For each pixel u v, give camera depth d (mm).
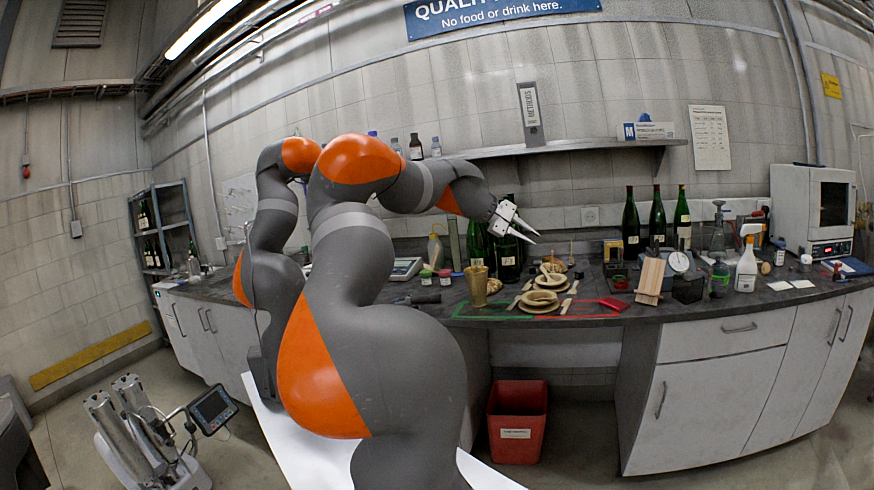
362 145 613
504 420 1216
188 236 2446
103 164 2205
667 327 785
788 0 534
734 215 1062
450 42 1444
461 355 399
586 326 847
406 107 1613
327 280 425
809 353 530
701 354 747
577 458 1215
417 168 775
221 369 1785
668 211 1208
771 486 482
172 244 2893
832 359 456
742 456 747
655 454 863
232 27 1751
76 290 1888
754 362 658
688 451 804
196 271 2127
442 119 1562
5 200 1065
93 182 2105
